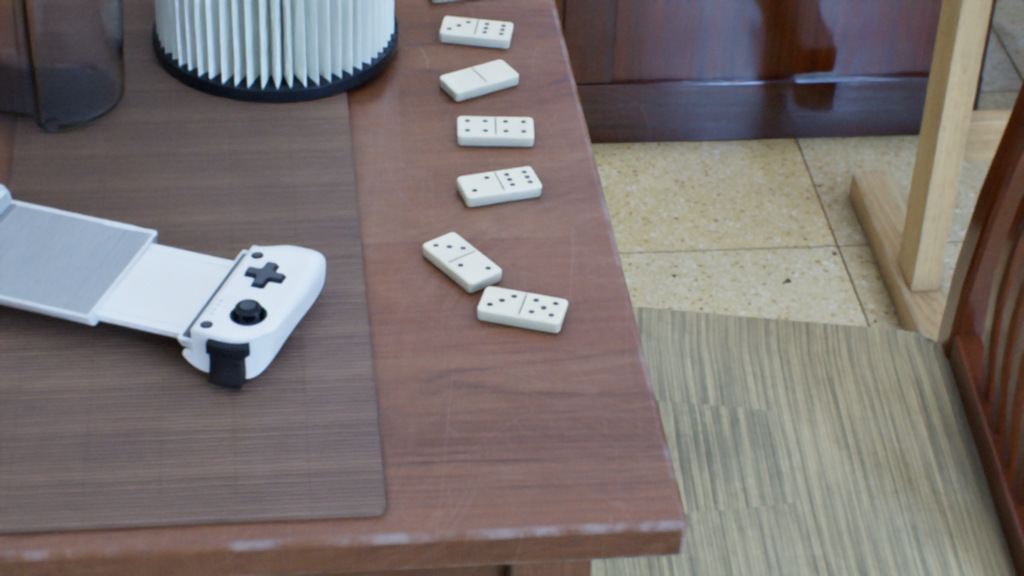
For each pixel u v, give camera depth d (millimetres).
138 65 1452
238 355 1171
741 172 2734
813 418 1606
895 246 2549
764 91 2753
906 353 1679
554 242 1315
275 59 1409
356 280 1271
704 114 2764
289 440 1157
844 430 1597
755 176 2728
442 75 1448
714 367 1650
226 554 1099
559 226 1329
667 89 2736
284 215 1321
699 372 1645
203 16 1406
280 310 1190
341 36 1424
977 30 2284
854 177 2668
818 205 2682
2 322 1228
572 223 1332
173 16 1423
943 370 1669
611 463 1157
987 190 1619
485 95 1445
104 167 1355
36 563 1089
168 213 1318
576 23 2670
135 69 1448
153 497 1117
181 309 1207
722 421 1598
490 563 1123
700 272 2562
